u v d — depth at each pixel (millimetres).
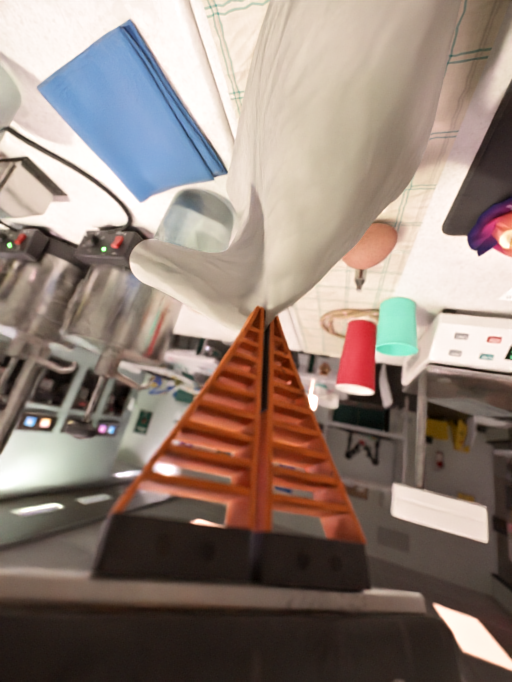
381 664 76
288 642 69
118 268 532
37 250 600
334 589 90
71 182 467
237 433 99
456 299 530
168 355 2325
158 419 8165
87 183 461
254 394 112
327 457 112
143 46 264
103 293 515
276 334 143
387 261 473
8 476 4277
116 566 66
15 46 293
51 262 622
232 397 112
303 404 124
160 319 559
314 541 91
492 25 207
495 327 519
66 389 4996
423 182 331
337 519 107
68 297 640
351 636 76
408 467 5919
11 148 426
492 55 222
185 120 316
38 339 617
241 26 239
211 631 64
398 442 5501
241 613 74
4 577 61
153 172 393
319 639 73
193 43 258
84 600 64
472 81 238
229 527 82
